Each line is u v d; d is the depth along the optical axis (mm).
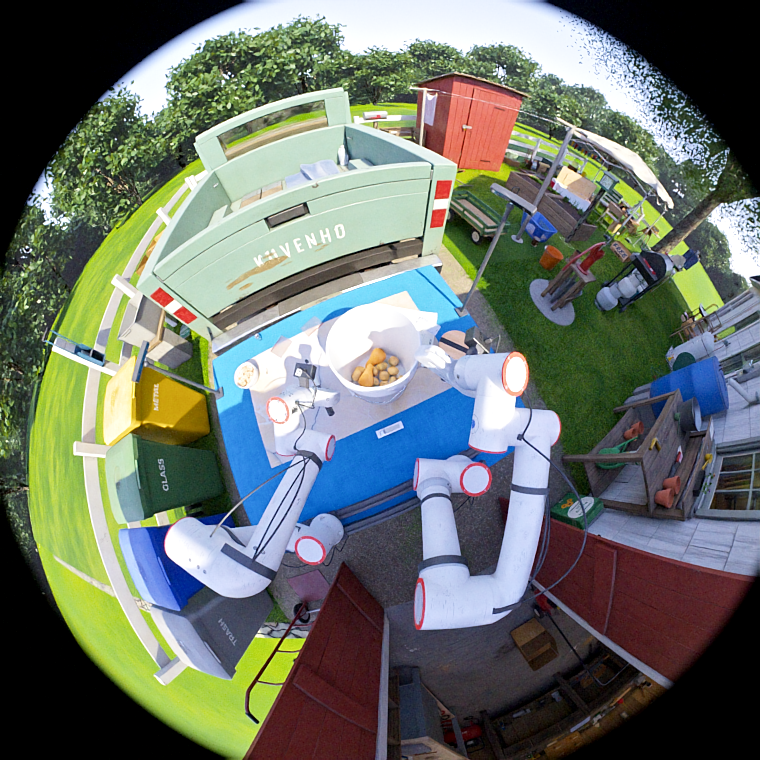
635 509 743
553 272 2179
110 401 677
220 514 1237
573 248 2454
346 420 932
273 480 844
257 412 934
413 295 1130
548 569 767
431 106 1597
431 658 949
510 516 332
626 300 2022
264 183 1523
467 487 618
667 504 502
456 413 946
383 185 765
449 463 668
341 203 790
